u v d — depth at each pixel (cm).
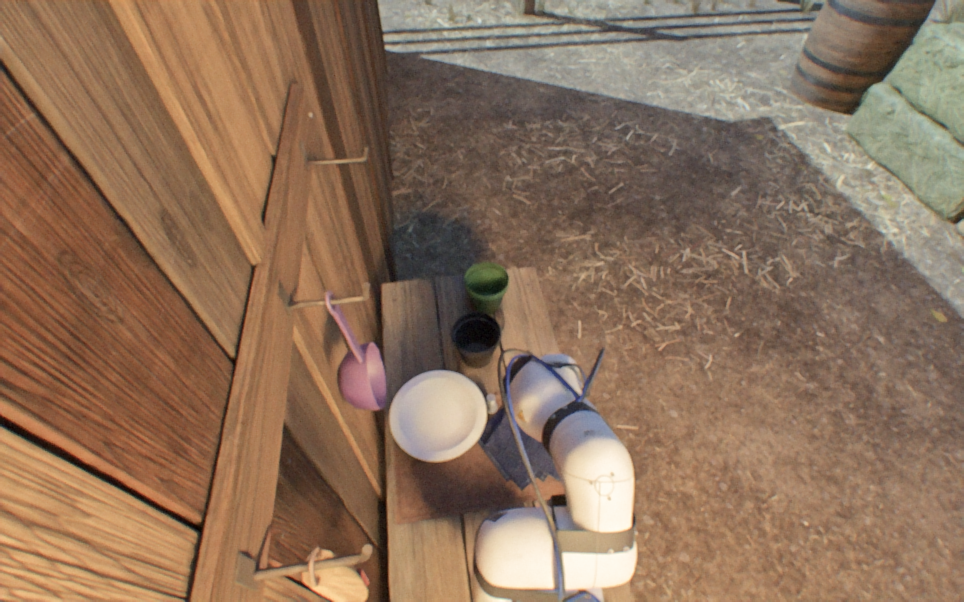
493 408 107.3
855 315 225.4
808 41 332.9
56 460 21.6
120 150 28.7
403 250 248.0
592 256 247.2
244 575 32.9
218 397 37.1
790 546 162.6
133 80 30.9
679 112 336.7
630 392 198.4
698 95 351.9
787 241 256.2
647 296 230.9
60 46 24.7
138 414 27.3
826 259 248.2
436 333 124.1
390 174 277.8
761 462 180.7
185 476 31.3
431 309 129.0
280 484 48.0
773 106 343.6
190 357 33.7
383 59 351.0
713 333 217.7
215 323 38.3
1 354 19.2
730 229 261.5
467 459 103.0
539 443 103.2
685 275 239.8
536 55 388.6
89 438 23.4
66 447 22.5
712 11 450.4
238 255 44.5
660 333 217.3
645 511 169.0
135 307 28.2
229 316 41.0
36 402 20.6
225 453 35.1
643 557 159.9
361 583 43.1
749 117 333.9
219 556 30.8
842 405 196.0
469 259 244.6
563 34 414.2
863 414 193.6
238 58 49.9
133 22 29.9
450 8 423.0
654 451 182.8
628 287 234.3
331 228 87.8
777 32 423.0
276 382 44.1
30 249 21.2
